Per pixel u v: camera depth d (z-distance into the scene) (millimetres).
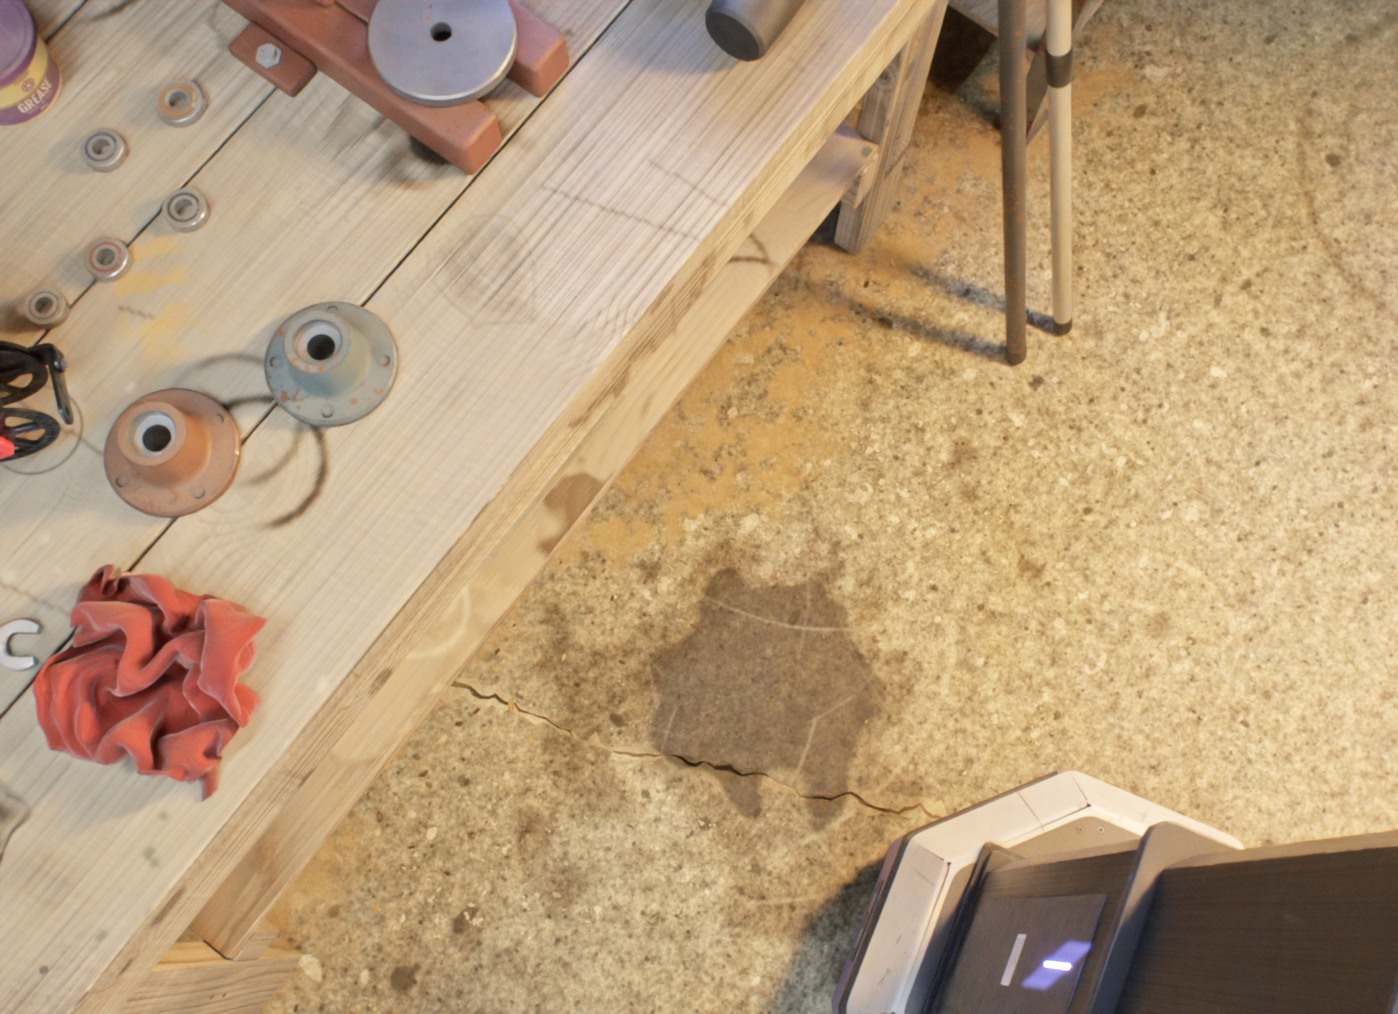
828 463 1944
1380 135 2089
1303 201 2059
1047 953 1140
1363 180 2069
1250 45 2122
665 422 1953
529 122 1194
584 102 1200
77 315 1142
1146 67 2109
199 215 1154
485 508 1114
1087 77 2103
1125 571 1914
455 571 1172
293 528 1102
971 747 1850
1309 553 1926
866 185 1796
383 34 1144
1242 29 2129
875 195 1882
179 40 1207
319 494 1109
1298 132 2087
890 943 1579
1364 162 2077
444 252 1163
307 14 1163
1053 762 1847
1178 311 2011
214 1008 1547
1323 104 2100
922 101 2087
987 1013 1260
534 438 1124
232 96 1195
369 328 1133
